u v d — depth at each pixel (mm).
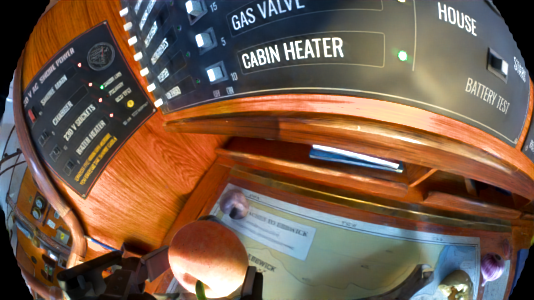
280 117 100
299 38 59
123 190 172
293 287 151
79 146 85
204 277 68
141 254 179
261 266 184
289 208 240
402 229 147
